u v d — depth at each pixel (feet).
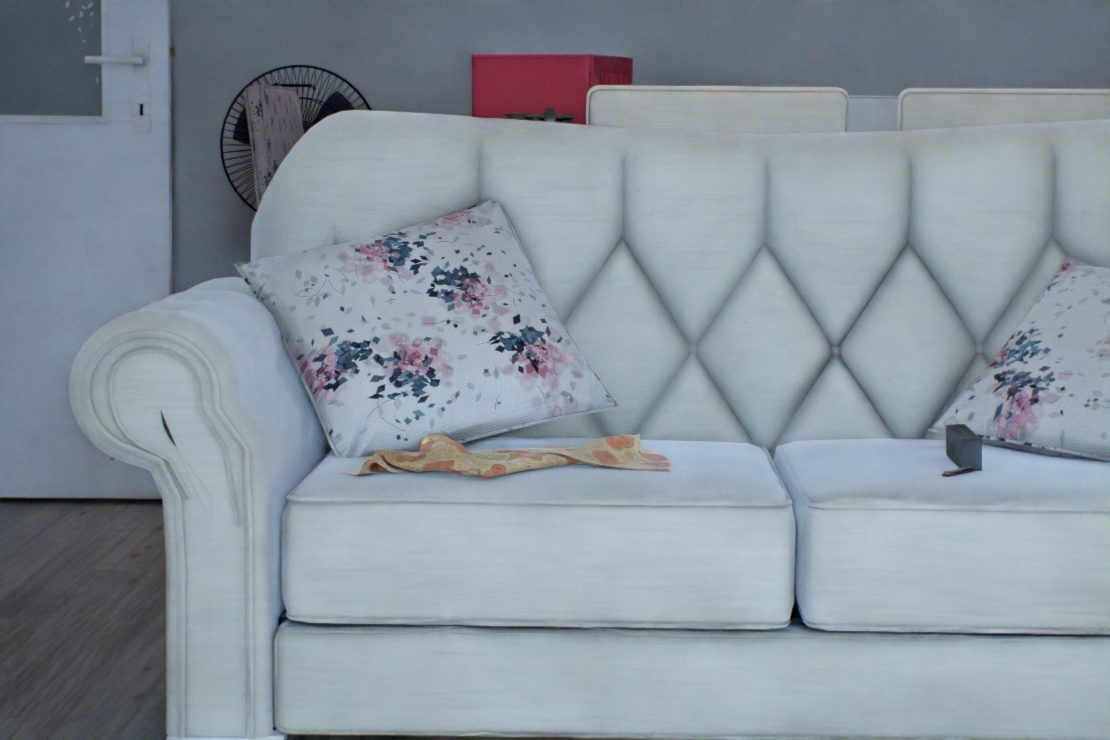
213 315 11.419
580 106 18.096
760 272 13.115
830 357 13.224
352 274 12.507
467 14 20.893
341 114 13.332
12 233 19.921
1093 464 11.796
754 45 20.886
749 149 13.182
